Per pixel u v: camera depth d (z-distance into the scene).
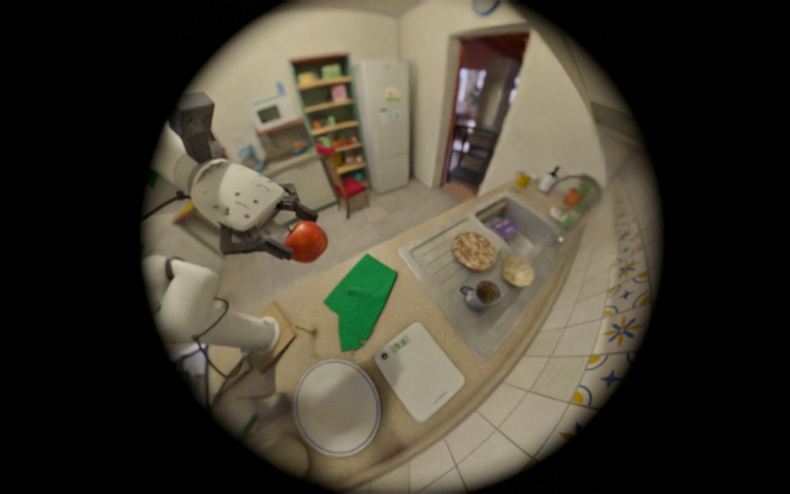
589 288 0.261
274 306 0.415
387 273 0.513
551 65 0.510
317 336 0.378
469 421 0.204
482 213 0.779
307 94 1.309
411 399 0.268
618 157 0.462
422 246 0.595
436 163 2.106
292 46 0.868
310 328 0.370
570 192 0.738
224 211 0.121
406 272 0.519
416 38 1.112
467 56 2.367
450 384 0.285
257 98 1.039
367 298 0.451
